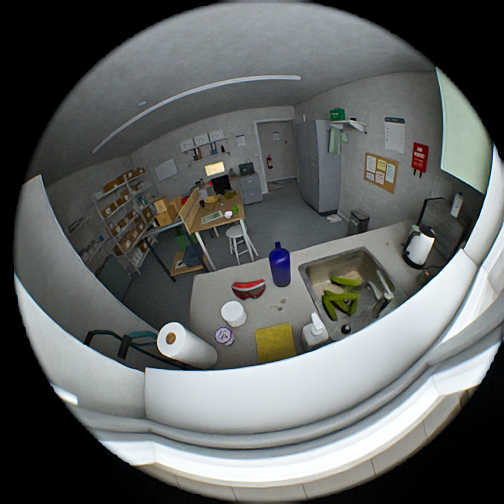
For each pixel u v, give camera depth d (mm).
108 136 885
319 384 196
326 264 793
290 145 4422
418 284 519
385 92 654
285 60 657
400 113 684
